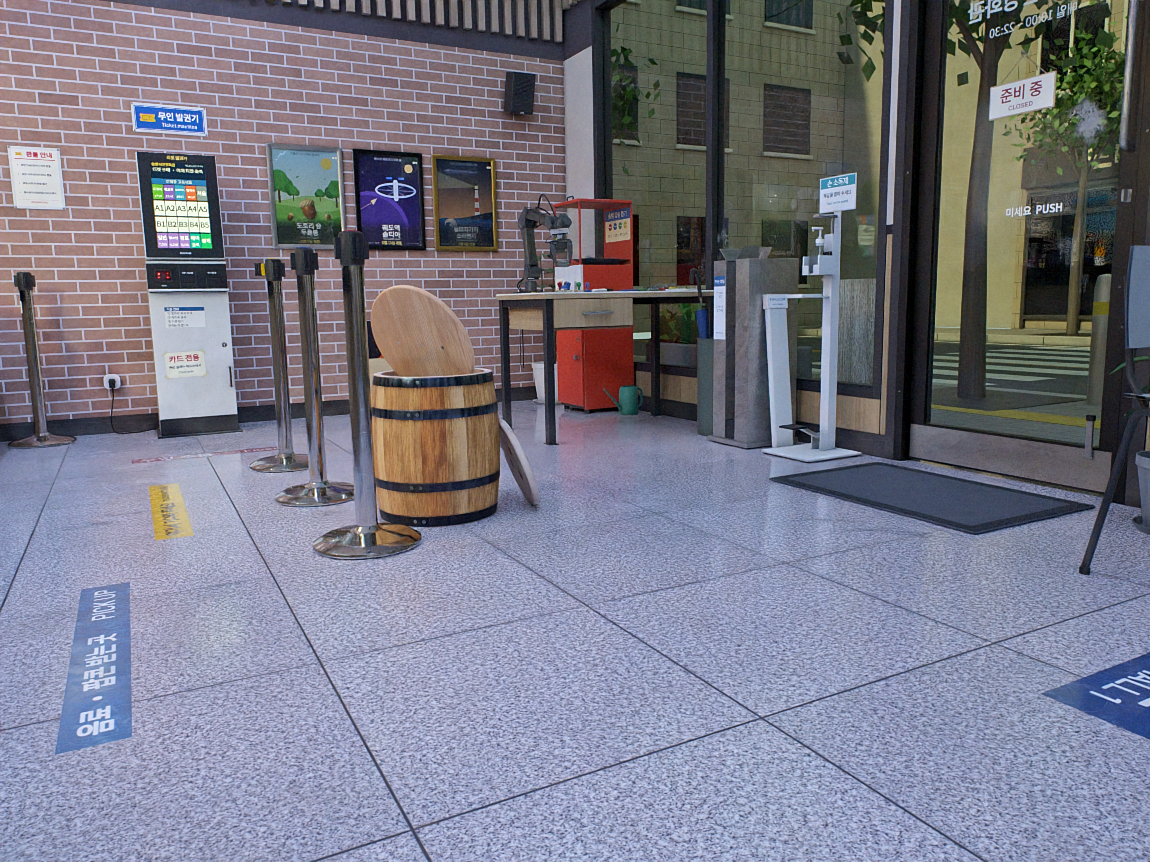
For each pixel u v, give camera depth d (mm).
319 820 1149
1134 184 2643
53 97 4482
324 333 5298
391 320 2711
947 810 1144
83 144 4571
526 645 1721
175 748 1345
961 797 1173
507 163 5740
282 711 1461
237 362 5075
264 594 2057
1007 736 1332
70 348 4656
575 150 5806
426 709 1458
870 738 1334
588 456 3800
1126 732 1337
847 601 1934
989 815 1131
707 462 3607
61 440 4414
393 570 2224
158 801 1201
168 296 4512
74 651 1733
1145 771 1228
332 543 2372
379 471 2685
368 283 5391
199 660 1679
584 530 2576
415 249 5489
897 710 1422
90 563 2337
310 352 2988
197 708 1478
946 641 1701
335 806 1181
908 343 3487
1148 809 1138
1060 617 1815
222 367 4682
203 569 2264
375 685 1554
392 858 1067
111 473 3620
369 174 5306
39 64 4436
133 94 4654
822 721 1390
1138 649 1645
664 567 2205
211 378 4662
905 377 3502
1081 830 1096
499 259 5796
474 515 2694
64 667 1658
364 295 2361
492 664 1634
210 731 1396
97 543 2537
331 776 1256
